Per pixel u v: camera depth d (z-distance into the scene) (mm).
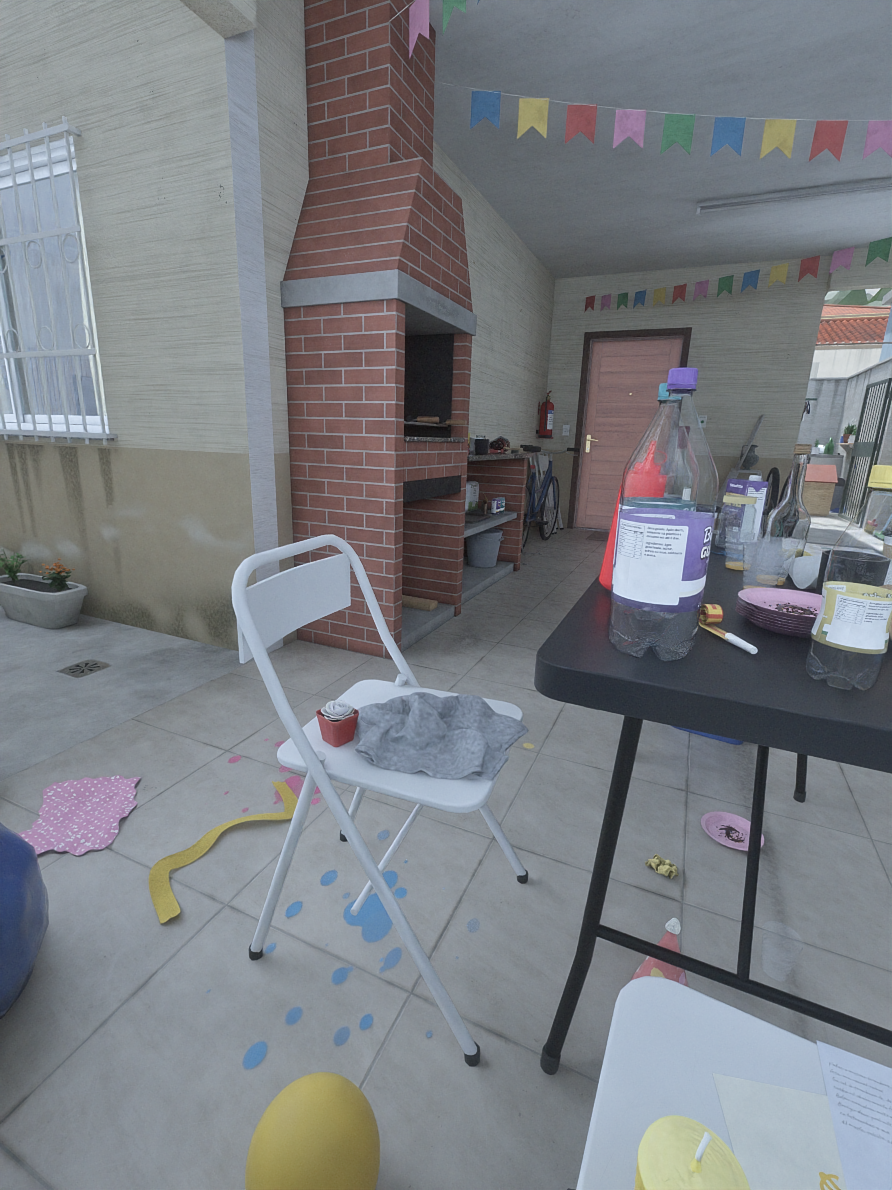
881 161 3361
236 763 1699
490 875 1294
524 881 1272
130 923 1138
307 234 2313
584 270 5675
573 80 2701
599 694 620
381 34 2120
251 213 2122
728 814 1516
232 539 2424
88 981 1016
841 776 1733
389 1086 868
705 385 5644
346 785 1609
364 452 2336
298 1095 712
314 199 2337
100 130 2219
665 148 2459
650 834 1448
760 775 857
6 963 896
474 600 3497
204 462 2390
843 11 2224
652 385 5942
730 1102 464
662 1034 516
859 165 3416
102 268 2380
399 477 2339
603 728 1978
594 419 6262
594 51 2497
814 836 1460
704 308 5498
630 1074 483
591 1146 433
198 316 2227
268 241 2219
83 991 998
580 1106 850
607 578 931
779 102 2821
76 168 2315
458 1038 896
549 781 1659
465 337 2775
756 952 1119
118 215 2279
